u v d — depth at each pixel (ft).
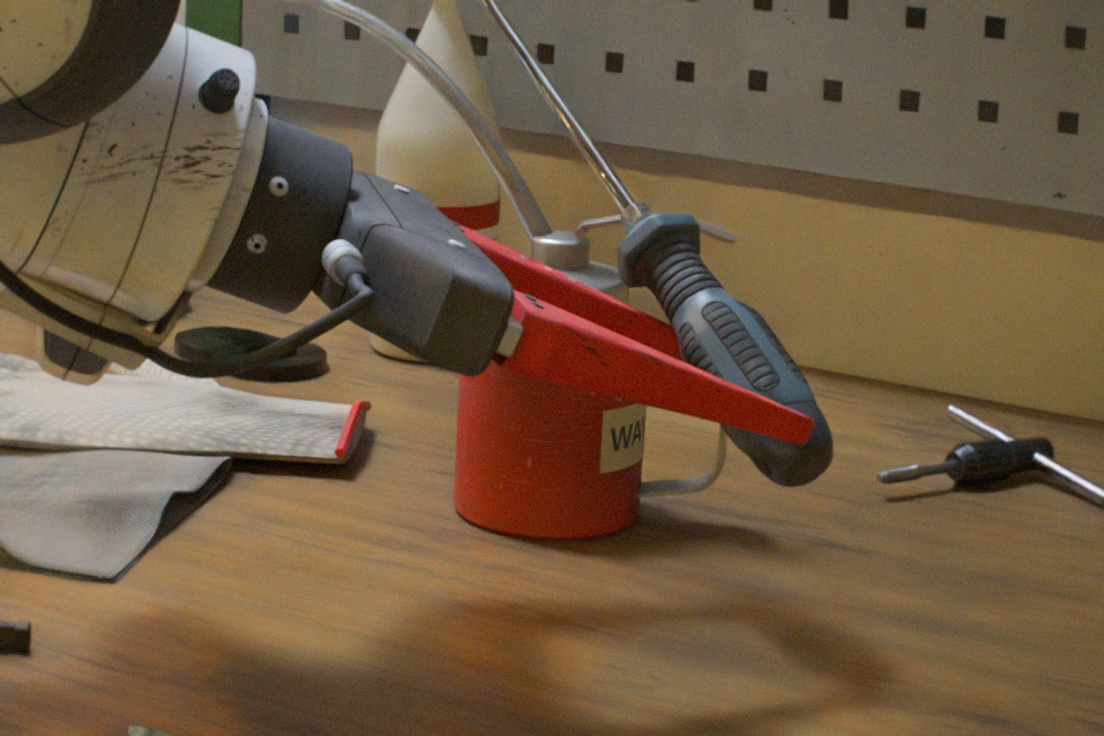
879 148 3.584
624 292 2.937
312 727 2.338
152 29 1.914
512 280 2.642
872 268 3.786
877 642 2.644
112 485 2.982
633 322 2.693
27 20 1.819
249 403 3.247
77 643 2.510
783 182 3.833
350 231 2.324
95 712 2.337
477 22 3.881
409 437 3.317
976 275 3.703
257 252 2.337
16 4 1.810
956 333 3.737
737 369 2.570
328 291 2.330
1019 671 2.576
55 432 3.104
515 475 2.908
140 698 2.379
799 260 3.846
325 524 2.938
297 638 2.566
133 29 1.889
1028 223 3.645
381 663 2.511
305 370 3.573
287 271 2.356
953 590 2.821
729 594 2.773
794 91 3.634
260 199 2.326
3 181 2.214
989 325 3.708
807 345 3.867
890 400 3.637
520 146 4.057
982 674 2.563
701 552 2.912
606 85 3.789
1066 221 3.614
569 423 2.887
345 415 3.228
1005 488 3.227
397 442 3.291
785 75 3.636
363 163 4.219
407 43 2.915
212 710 2.362
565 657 2.557
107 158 2.219
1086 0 3.383
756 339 2.592
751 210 3.870
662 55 3.731
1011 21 3.444
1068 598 2.810
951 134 3.523
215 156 2.256
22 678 2.406
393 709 2.394
